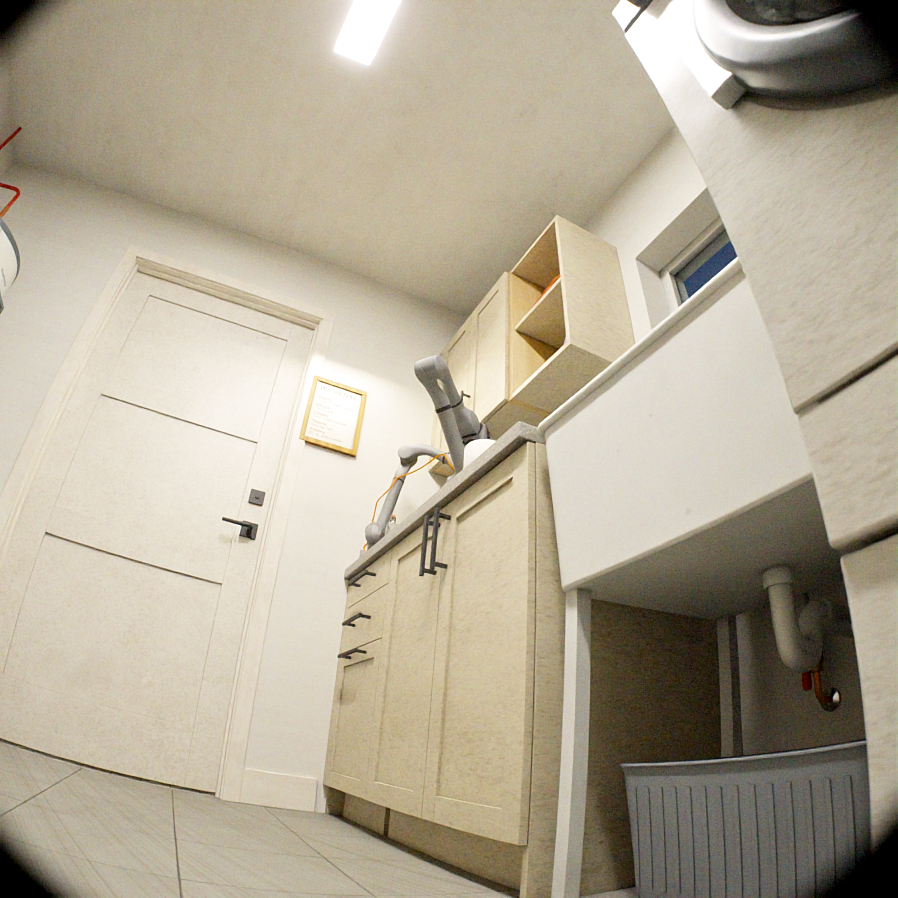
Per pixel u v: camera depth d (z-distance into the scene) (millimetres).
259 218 2541
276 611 1897
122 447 1964
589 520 896
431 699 1171
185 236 2445
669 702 995
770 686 1024
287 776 1629
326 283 2702
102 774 1376
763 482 604
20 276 1958
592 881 753
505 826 788
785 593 759
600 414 937
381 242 2645
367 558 1854
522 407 1999
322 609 1977
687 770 629
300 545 2052
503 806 813
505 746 871
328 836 1191
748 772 547
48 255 2062
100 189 2336
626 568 812
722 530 676
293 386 2428
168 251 2364
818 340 331
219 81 1916
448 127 2093
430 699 1176
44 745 1373
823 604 796
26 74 1767
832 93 333
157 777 1501
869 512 269
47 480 1760
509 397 1977
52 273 2038
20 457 1673
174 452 2057
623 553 801
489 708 970
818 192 350
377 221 2536
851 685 852
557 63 1808
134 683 1620
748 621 1141
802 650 722
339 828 1344
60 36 1646
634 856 654
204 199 2441
